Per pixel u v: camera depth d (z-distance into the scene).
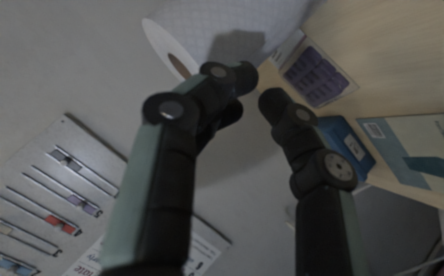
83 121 0.494
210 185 0.663
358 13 0.270
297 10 0.229
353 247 0.080
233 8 0.190
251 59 0.221
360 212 1.034
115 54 0.496
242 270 0.783
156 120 0.075
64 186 0.483
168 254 0.051
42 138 0.454
